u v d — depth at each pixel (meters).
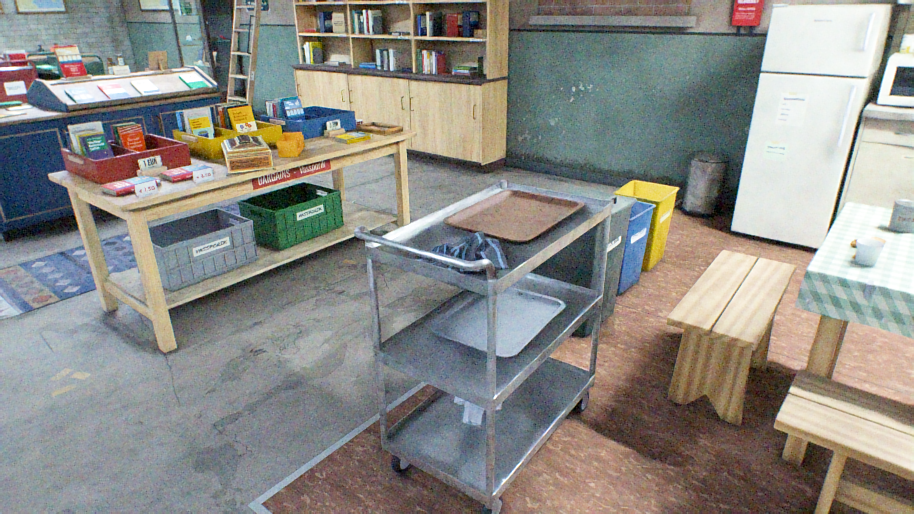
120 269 3.616
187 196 2.657
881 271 1.727
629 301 3.143
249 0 7.491
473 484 1.772
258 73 7.878
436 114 5.599
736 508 1.861
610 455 2.085
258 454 2.117
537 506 1.880
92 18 9.377
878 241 1.773
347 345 2.782
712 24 4.194
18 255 3.853
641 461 2.056
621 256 2.886
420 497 1.921
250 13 7.567
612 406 2.336
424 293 3.266
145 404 2.392
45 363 2.679
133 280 3.019
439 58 5.580
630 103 4.761
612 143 4.972
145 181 2.587
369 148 3.458
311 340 2.828
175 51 9.074
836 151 3.429
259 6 6.423
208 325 2.975
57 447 2.166
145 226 2.523
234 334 2.890
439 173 5.542
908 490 1.918
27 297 3.284
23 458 2.116
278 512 1.873
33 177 4.060
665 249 3.786
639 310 3.051
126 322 3.015
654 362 2.614
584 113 5.047
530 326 1.939
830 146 3.440
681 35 4.349
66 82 4.334
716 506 1.870
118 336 2.889
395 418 2.288
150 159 2.751
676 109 4.545
